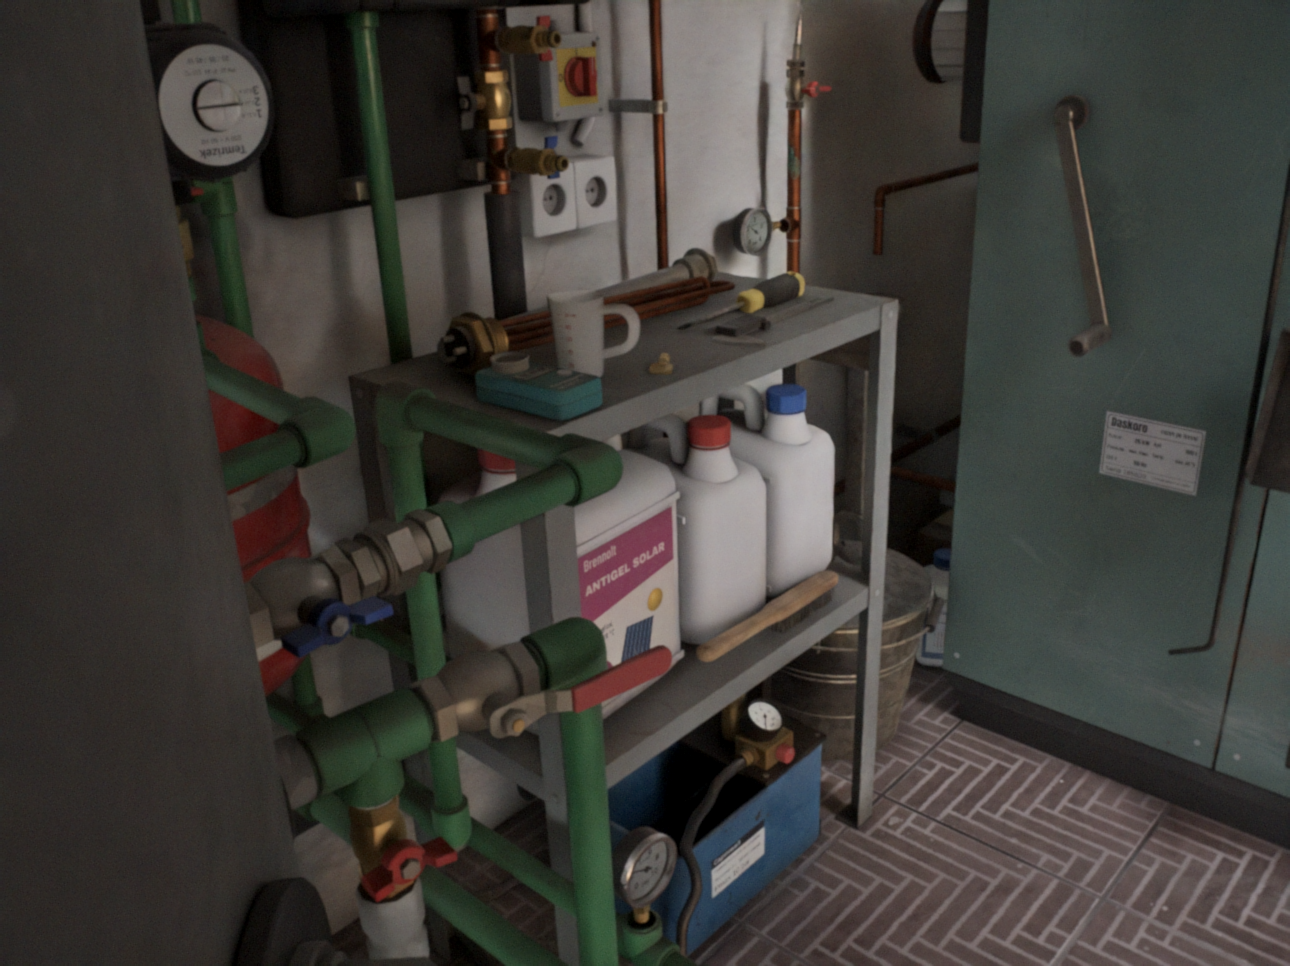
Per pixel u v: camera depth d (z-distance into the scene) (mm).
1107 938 1432
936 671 2027
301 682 1284
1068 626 1661
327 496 1323
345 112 1166
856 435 1536
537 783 1157
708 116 1659
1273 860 1546
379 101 1123
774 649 1359
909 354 2274
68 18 238
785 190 1840
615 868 925
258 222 1177
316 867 1442
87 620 238
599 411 1028
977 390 1643
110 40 265
